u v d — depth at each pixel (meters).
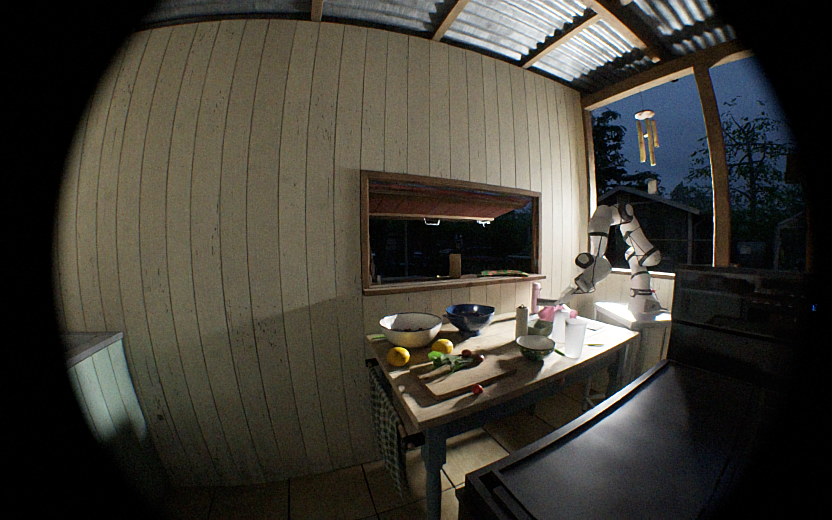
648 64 1.359
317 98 1.025
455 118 1.336
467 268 6.418
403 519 0.892
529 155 1.588
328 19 1.016
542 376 0.773
